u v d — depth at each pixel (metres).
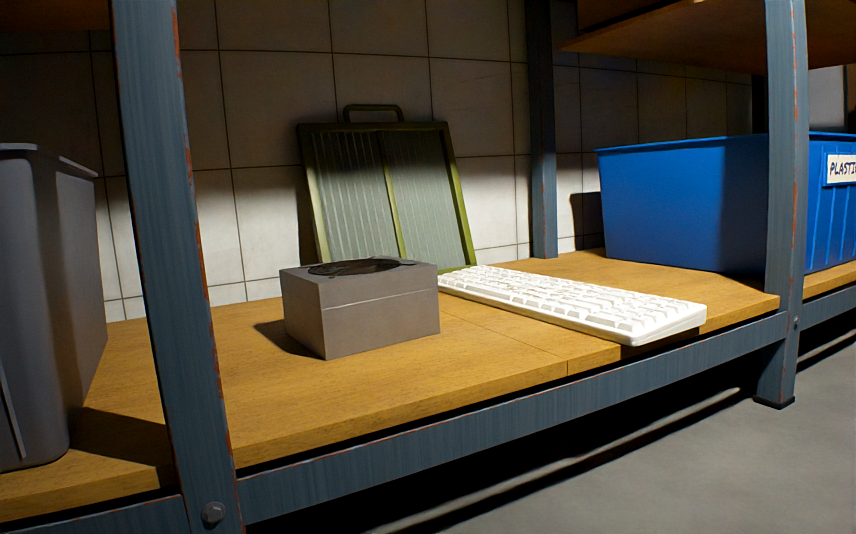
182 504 0.340
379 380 0.478
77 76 0.742
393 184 0.953
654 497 0.525
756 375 0.805
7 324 0.318
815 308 0.693
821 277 0.748
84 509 0.562
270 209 0.900
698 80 1.353
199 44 0.813
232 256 0.881
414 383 0.465
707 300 0.673
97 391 0.491
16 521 0.533
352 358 0.545
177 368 0.328
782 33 0.604
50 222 0.380
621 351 0.530
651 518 0.492
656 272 0.884
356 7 0.919
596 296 0.647
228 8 0.825
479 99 1.056
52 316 0.361
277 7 0.859
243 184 0.874
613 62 1.205
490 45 1.051
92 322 0.548
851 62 1.147
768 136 0.713
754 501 0.494
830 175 0.741
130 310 0.820
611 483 0.560
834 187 0.760
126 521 0.325
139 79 0.296
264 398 0.454
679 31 0.911
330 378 0.492
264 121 0.876
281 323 0.714
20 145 0.305
